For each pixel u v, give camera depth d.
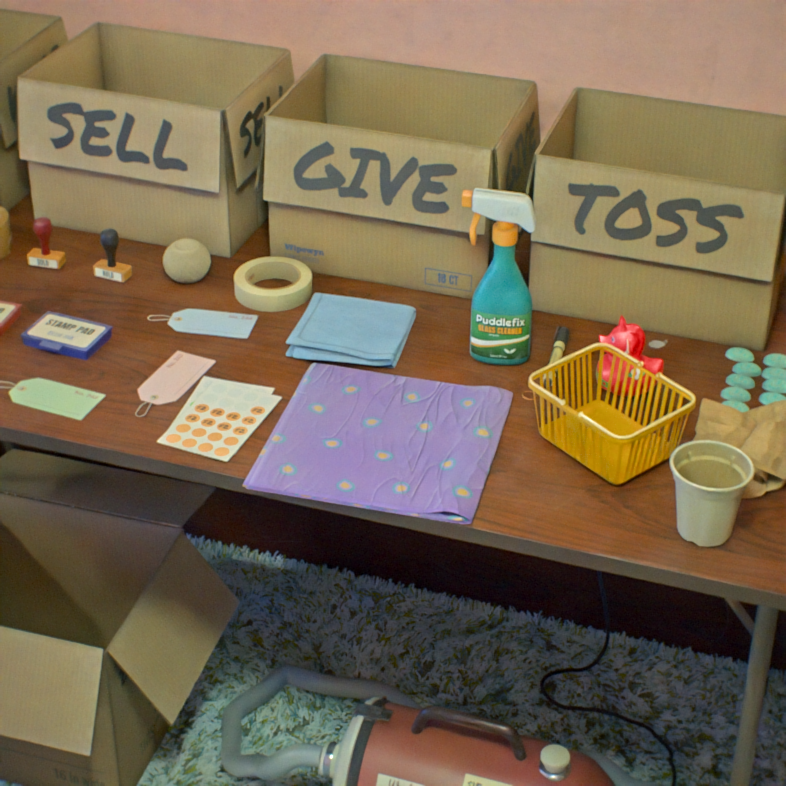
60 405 1.974
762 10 2.186
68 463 2.683
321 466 1.865
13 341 2.106
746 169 2.247
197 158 2.225
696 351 2.102
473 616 2.813
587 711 2.607
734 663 2.721
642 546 1.751
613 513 1.801
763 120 2.204
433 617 2.810
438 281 2.214
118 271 2.232
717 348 2.109
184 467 1.872
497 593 2.817
